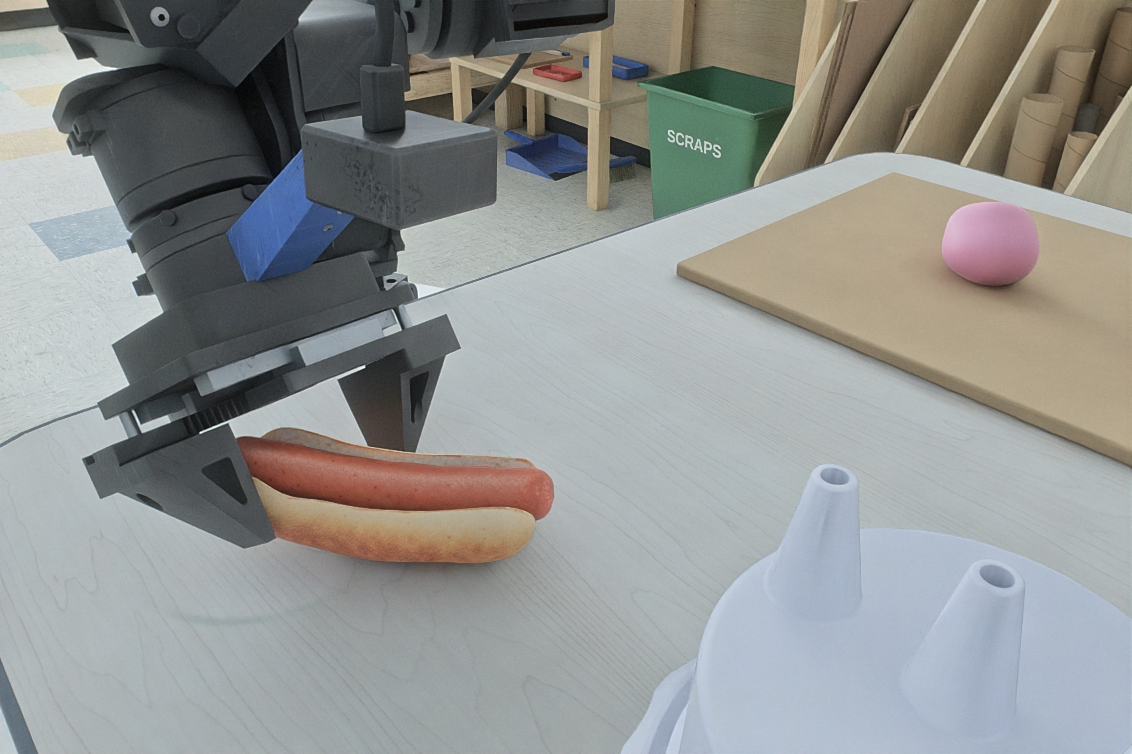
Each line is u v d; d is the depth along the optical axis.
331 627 0.331
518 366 0.488
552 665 0.317
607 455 0.421
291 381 0.323
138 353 0.332
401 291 0.373
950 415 0.452
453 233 2.432
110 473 0.321
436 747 0.289
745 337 0.517
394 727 0.295
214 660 0.318
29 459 0.415
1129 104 1.373
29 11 4.610
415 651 0.322
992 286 0.555
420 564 0.359
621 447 0.427
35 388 1.768
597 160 2.496
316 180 0.272
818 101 1.823
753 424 0.444
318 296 0.346
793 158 1.846
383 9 0.251
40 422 1.670
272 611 0.338
